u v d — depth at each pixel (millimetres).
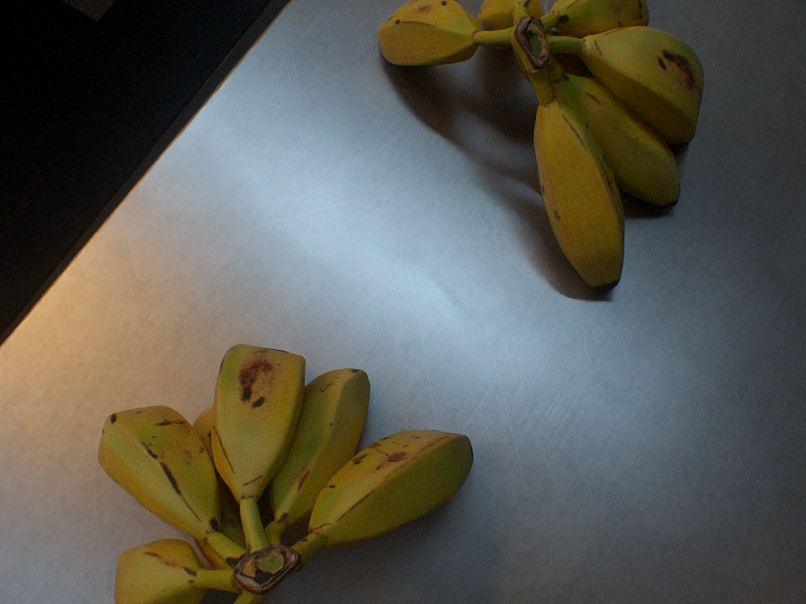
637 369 496
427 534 465
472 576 459
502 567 461
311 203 523
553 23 453
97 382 487
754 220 526
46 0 1342
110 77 1303
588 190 457
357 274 510
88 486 469
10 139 1268
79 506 466
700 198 529
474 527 467
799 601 458
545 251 517
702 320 505
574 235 470
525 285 510
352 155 534
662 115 480
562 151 452
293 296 505
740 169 536
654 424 486
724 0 574
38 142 1267
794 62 561
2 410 481
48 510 465
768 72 558
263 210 521
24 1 1341
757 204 529
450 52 484
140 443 395
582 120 463
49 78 1300
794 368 498
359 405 453
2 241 1219
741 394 492
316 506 395
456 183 529
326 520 384
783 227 525
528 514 469
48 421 480
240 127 538
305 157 533
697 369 496
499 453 479
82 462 473
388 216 522
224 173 528
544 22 445
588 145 450
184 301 503
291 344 496
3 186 1245
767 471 479
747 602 458
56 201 1239
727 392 493
